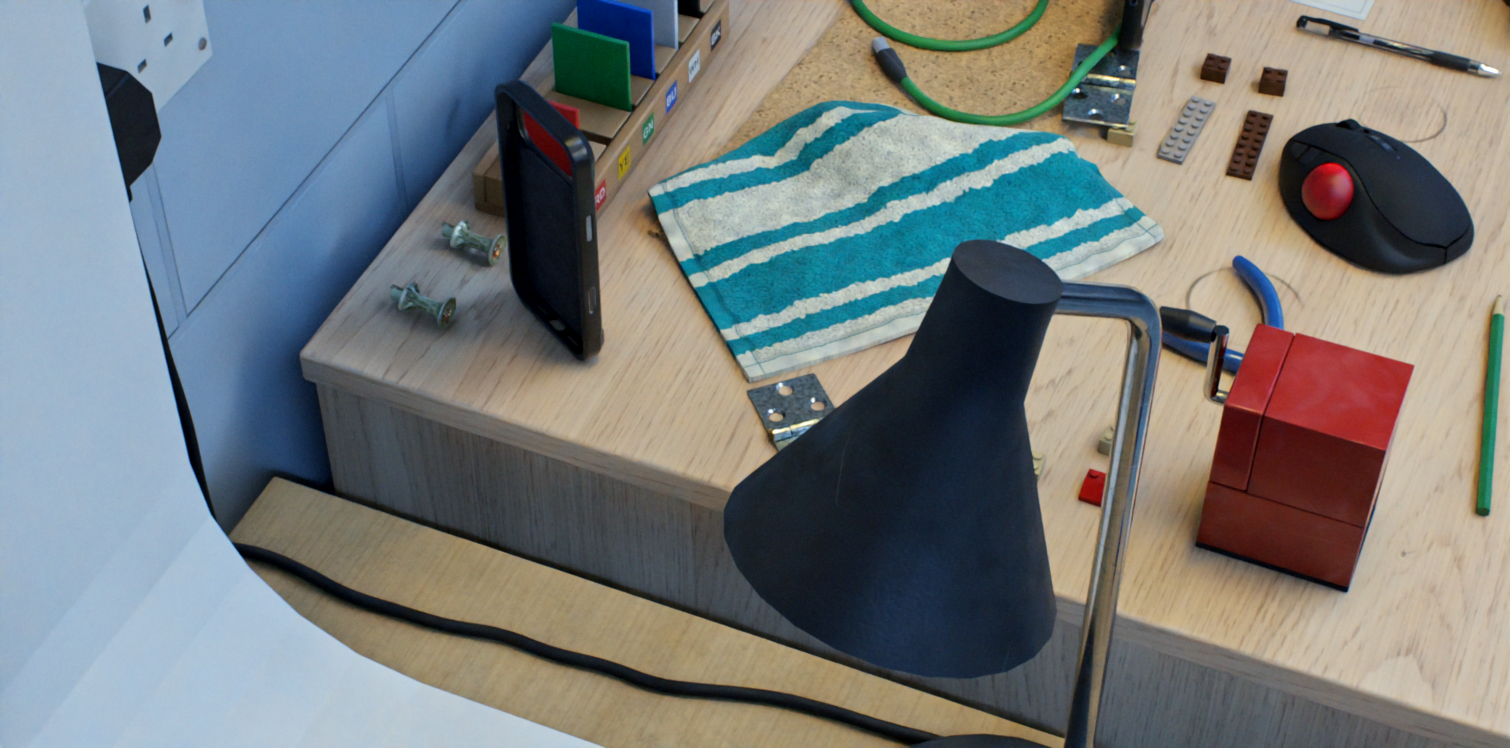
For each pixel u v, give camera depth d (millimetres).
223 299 1347
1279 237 1436
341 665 1267
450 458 1389
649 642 1292
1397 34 1577
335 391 1389
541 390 1340
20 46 987
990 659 902
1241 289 1404
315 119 1388
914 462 883
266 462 1452
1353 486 1192
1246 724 1269
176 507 1213
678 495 1310
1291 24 1584
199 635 1229
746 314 1378
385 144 1480
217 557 1243
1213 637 1222
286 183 1377
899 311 1377
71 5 1012
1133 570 1252
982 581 894
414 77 1491
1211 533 1252
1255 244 1432
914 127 1439
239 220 1339
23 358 1053
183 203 1278
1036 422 1327
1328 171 1416
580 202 1265
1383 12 1594
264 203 1360
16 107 997
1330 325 1383
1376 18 1589
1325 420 1182
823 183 1443
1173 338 1360
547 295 1379
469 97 1574
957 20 1578
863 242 1412
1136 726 1306
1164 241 1433
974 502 887
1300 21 1574
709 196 1435
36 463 1086
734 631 1298
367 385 1353
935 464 883
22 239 1027
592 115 1463
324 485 1536
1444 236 1405
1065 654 1289
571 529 1388
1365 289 1405
